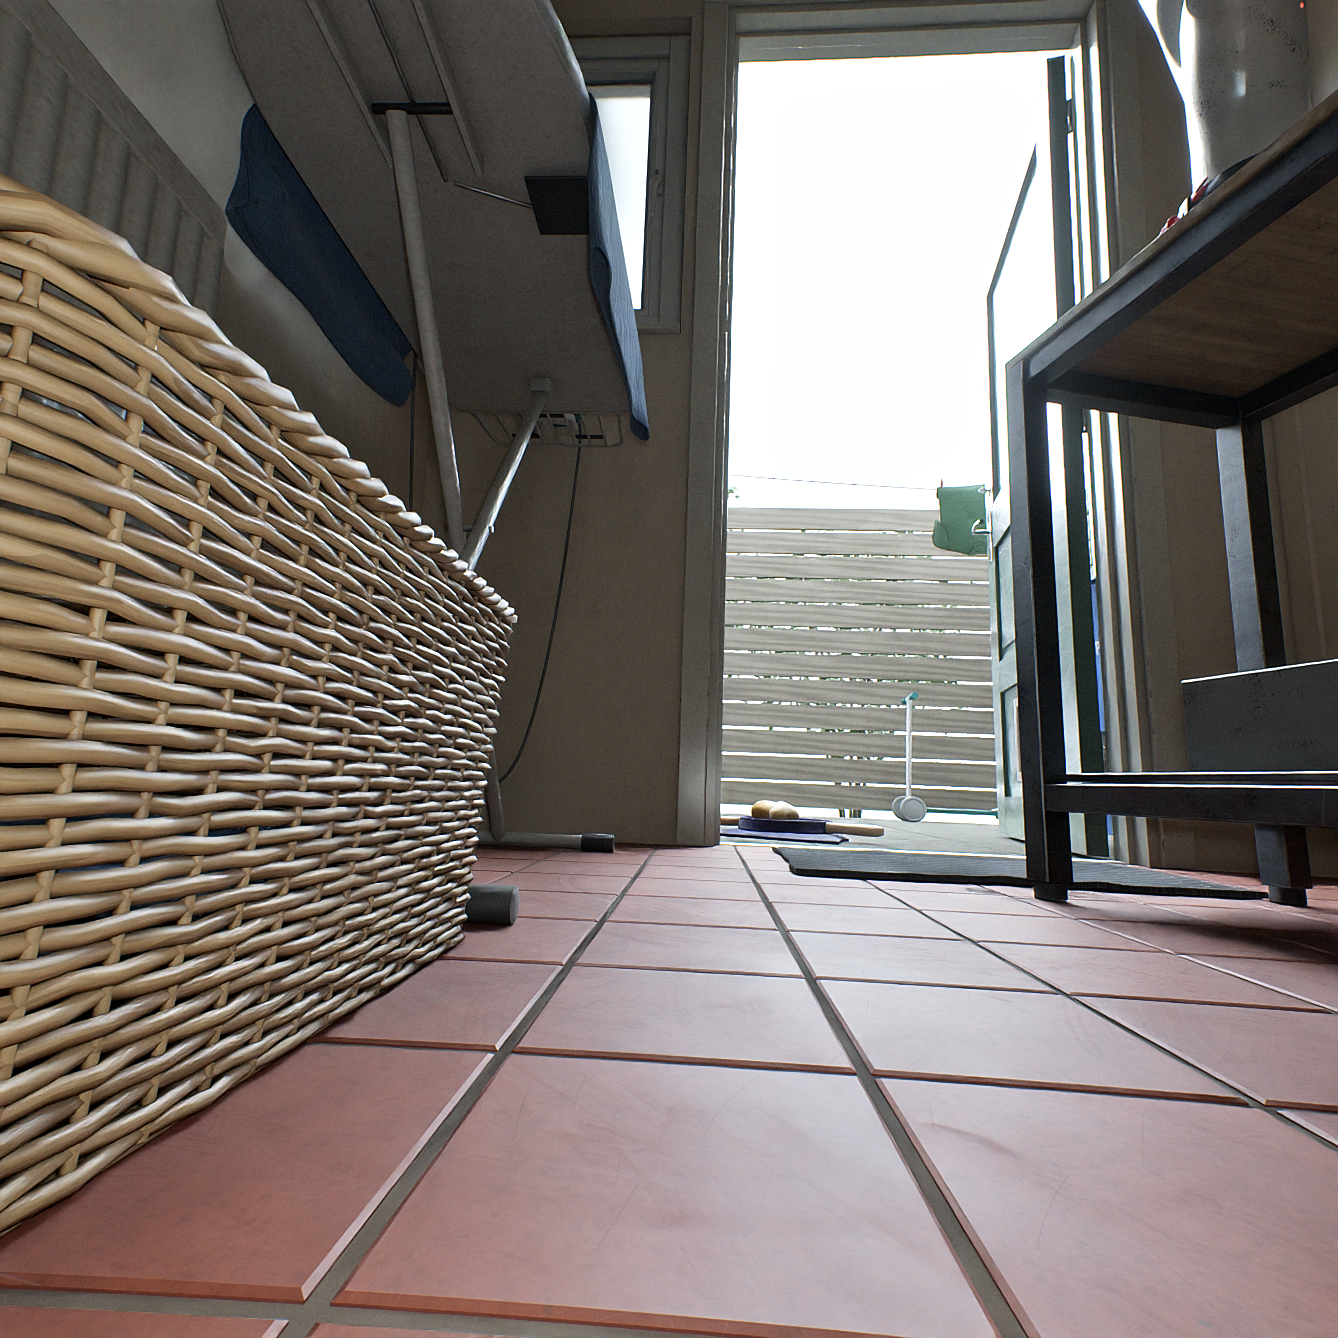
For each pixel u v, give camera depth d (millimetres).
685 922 629
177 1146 229
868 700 3807
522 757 1527
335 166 895
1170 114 1694
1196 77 894
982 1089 295
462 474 1644
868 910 736
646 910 682
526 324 1178
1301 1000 472
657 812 1492
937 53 1887
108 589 190
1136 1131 265
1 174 169
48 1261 176
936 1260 186
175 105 878
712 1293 170
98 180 678
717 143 1735
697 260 1686
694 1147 237
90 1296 168
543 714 1540
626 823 1492
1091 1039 365
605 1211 200
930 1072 310
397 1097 266
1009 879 1003
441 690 434
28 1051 182
